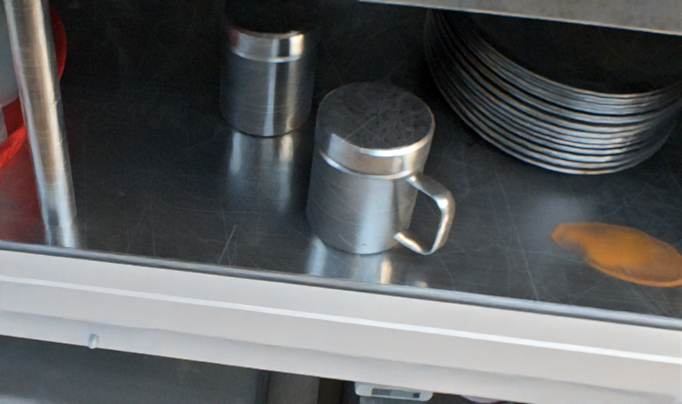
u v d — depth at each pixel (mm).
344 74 714
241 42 612
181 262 590
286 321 573
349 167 535
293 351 632
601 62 605
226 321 585
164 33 760
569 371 557
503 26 635
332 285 579
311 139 664
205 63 730
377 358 620
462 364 572
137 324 605
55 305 607
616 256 578
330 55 732
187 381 1002
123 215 620
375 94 554
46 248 605
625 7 390
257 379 1012
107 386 1002
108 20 777
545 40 623
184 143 666
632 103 566
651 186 621
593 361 545
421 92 697
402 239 577
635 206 608
